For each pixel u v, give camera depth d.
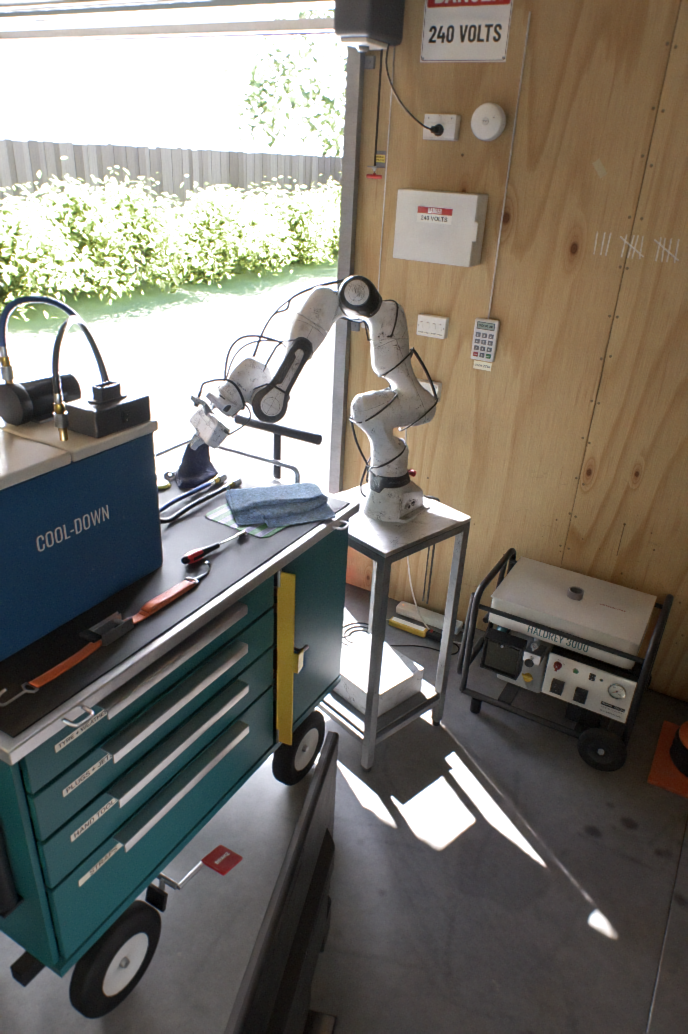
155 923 1.735
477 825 2.235
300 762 2.331
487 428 2.789
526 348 2.599
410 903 1.990
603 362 2.483
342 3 2.221
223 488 2.053
